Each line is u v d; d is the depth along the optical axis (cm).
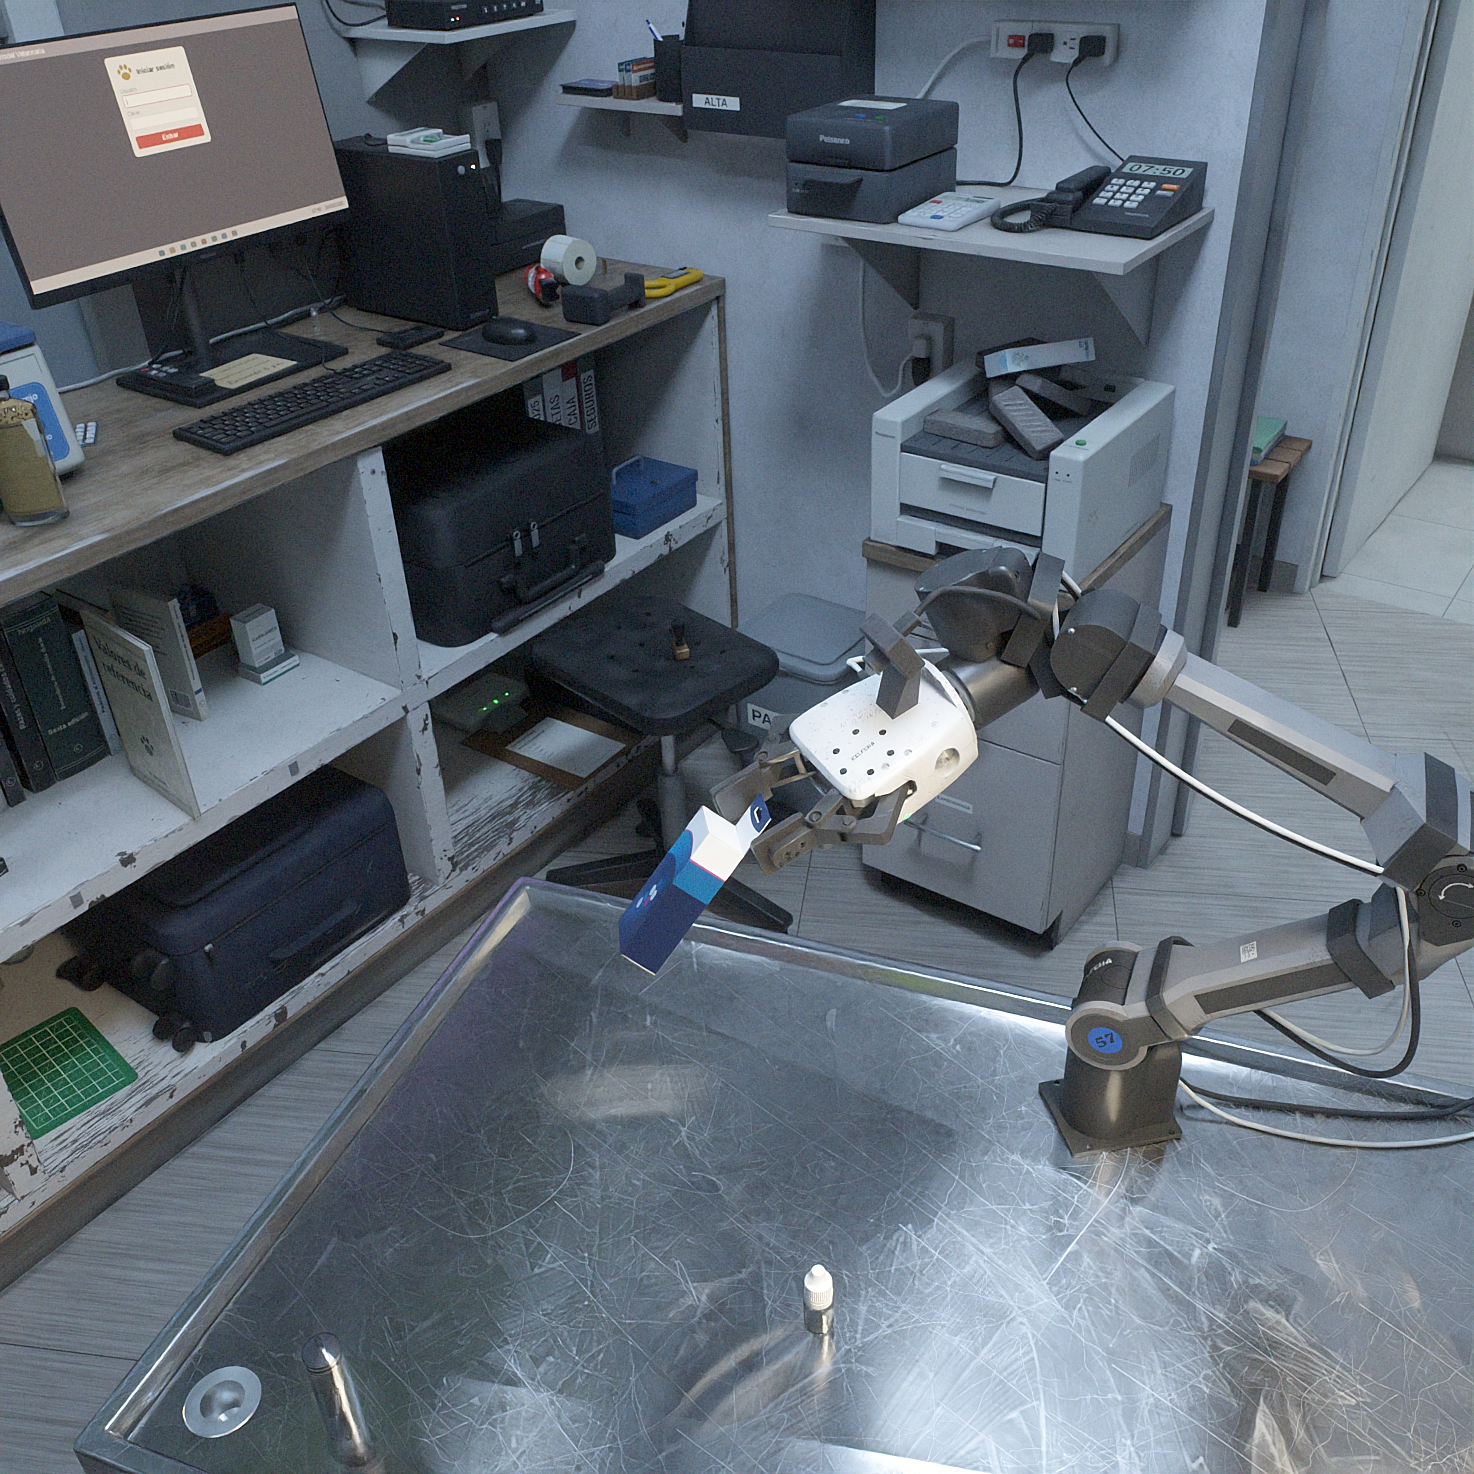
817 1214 110.1
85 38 206.3
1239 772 308.7
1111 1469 92.4
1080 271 232.5
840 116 213.0
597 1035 127.1
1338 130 319.5
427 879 261.3
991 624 95.0
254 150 230.7
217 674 243.9
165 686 231.0
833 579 294.7
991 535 229.4
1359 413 357.5
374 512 220.3
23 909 192.2
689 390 288.6
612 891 282.4
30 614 205.4
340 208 245.6
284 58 232.2
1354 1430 94.0
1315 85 318.0
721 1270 106.2
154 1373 99.4
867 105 219.7
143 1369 99.4
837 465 280.3
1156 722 264.4
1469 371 432.8
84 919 232.7
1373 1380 96.9
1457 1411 94.8
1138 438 220.5
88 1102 218.6
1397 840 89.7
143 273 219.4
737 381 285.3
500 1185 113.6
